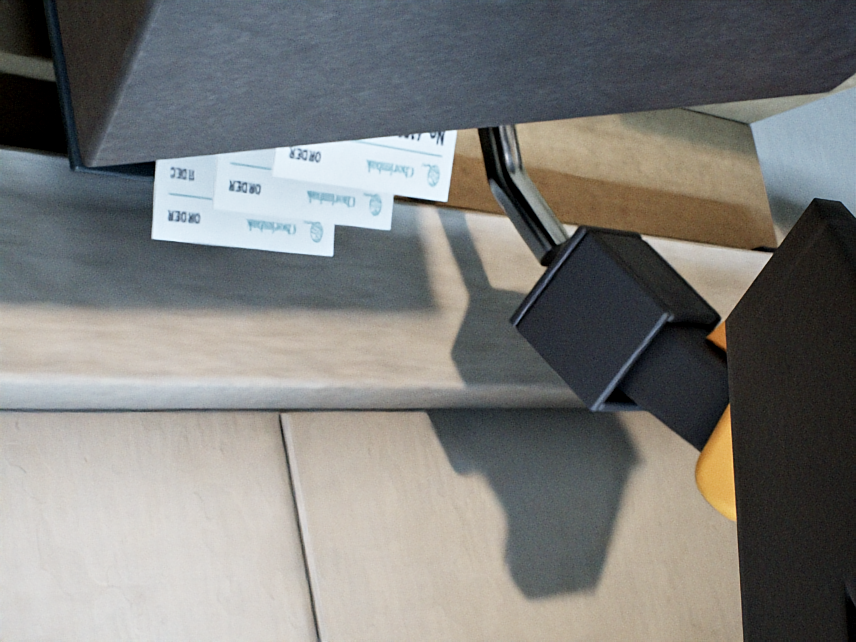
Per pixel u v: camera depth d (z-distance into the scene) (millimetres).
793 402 97
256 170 725
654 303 816
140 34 442
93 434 798
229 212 758
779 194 1397
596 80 544
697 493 1190
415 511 958
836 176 1489
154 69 465
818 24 532
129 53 454
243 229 765
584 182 1130
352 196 772
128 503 804
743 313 103
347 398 893
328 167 716
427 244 936
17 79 783
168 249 788
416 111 541
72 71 529
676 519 1161
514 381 967
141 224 779
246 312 816
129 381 753
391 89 516
